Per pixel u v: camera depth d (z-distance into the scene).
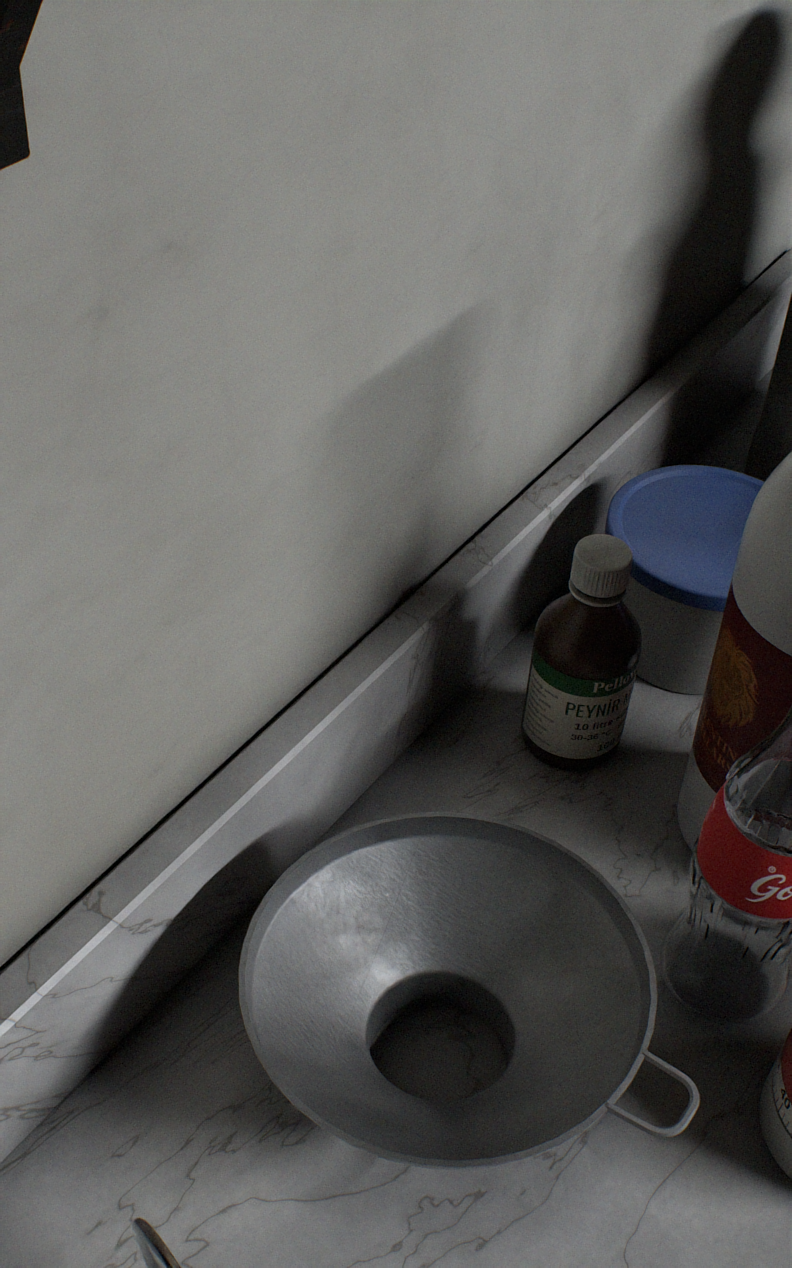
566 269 0.582
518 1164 0.471
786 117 0.742
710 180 0.683
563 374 0.630
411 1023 0.512
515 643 0.668
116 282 0.350
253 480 0.448
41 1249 0.440
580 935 0.489
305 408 0.455
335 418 0.475
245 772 0.509
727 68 0.637
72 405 0.357
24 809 0.419
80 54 0.304
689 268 0.713
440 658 0.600
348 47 0.386
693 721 0.634
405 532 0.562
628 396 0.711
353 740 0.559
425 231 0.470
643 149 0.595
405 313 0.483
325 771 0.549
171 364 0.385
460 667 0.625
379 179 0.431
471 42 0.440
